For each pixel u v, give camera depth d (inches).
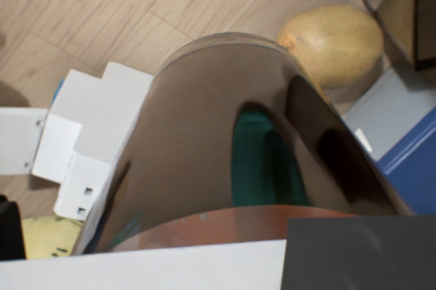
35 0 13.56
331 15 13.32
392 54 15.69
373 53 13.61
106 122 12.71
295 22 13.48
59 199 12.25
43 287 2.02
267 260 2.08
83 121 12.47
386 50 15.60
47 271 2.14
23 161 12.70
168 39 14.54
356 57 13.43
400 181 14.23
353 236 2.09
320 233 2.15
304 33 13.25
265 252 2.14
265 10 14.50
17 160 12.62
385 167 14.12
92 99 13.17
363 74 13.89
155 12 14.12
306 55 13.28
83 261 2.20
